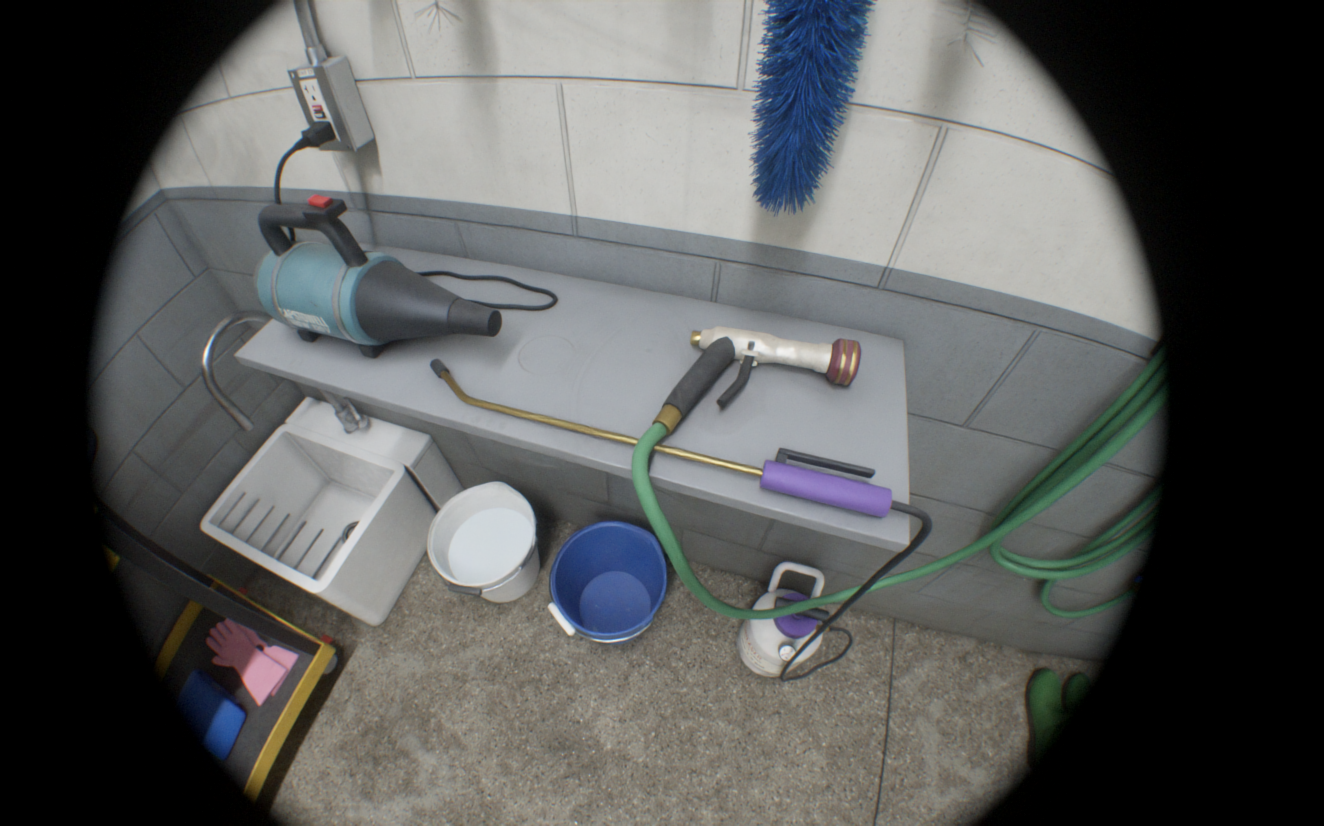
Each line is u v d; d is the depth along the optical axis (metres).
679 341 0.611
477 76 0.518
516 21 0.458
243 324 1.188
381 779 1.040
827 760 1.047
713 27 0.412
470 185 0.643
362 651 1.242
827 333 0.611
